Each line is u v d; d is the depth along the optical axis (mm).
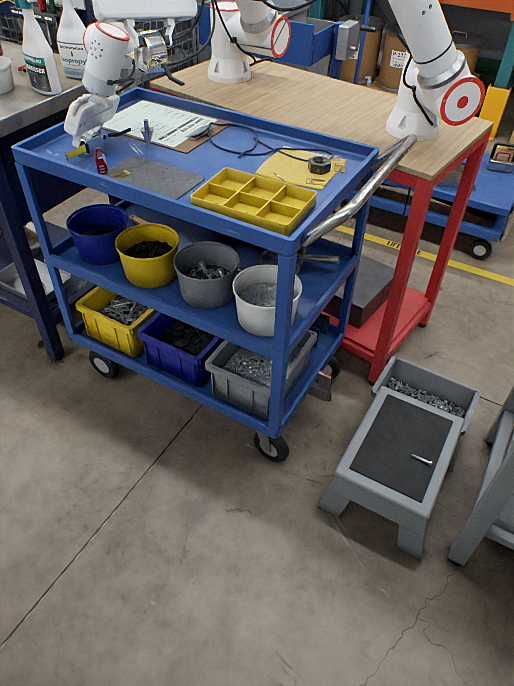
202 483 1651
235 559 1484
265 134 1495
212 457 1719
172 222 1751
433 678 1287
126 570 1457
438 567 1479
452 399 1803
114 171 1318
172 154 1396
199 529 1545
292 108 1657
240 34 1678
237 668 1294
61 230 2295
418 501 1366
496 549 1519
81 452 1723
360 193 1044
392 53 3580
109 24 1242
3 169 1497
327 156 1395
